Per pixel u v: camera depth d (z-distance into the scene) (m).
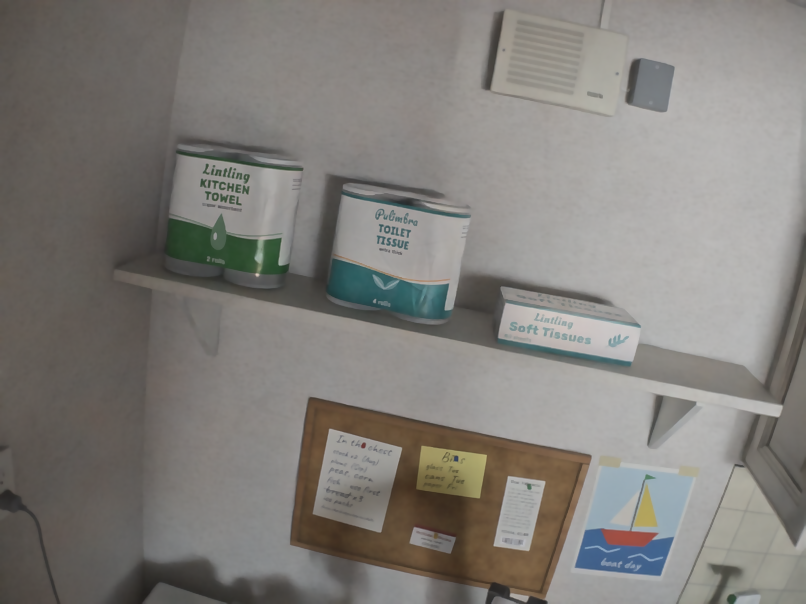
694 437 1.294
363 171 1.261
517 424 1.336
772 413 1.041
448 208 1.089
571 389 1.305
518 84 1.138
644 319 1.255
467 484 1.369
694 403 1.095
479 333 1.145
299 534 1.452
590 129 1.189
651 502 1.336
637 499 1.338
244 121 1.268
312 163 1.270
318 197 1.284
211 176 1.123
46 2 0.792
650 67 1.106
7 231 0.855
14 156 0.831
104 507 1.305
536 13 1.153
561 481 1.342
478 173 1.235
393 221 1.107
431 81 1.207
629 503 1.342
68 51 0.888
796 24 1.080
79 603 1.219
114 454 1.323
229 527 1.484
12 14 0.726
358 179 1.266
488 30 1.172
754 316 1.224
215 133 1.280
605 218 1.223
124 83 1.077
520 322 1.094
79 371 1.135
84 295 1.108
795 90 1.113
